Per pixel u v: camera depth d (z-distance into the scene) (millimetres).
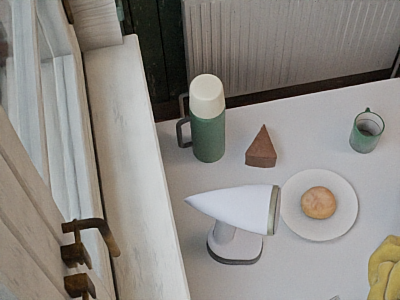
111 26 1367
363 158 1676
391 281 1443
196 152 1647
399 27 2296
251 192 1328
